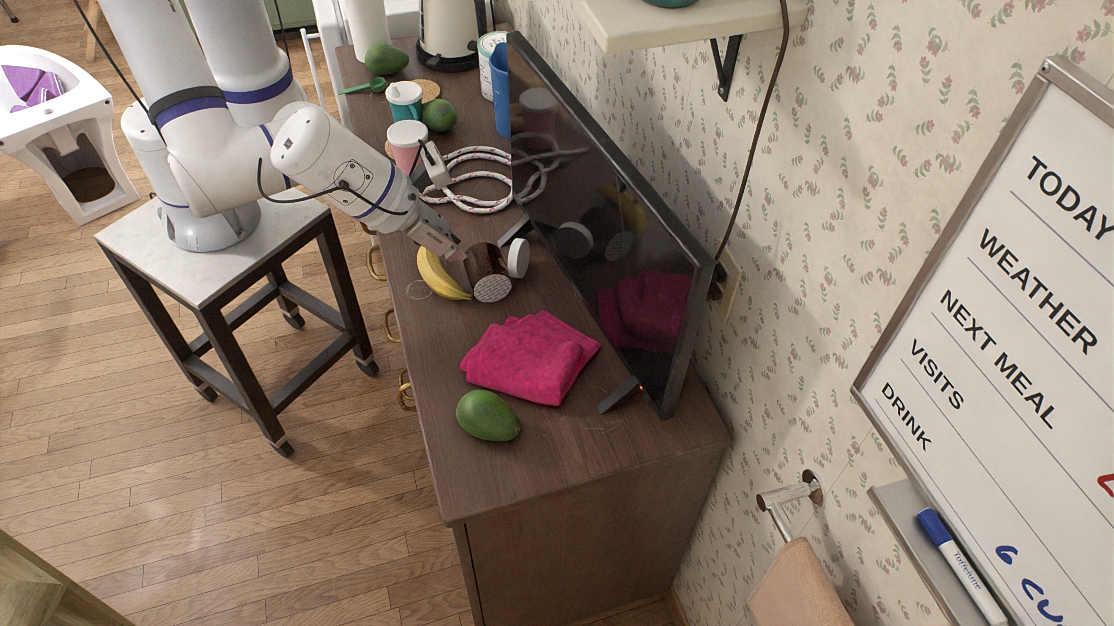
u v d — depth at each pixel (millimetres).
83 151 2625
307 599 1697
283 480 1890
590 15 705
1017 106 508
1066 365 522
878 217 697
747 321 1009
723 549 1300
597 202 1008
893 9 618
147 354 2140
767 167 869
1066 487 545
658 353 986
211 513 1827
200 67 1013
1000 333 573
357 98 1634
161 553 1758
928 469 694
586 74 1440
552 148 1099
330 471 1910
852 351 786
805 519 976
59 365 2106
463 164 1492
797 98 779
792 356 912
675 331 915
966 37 553
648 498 1182
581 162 1014
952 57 570
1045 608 592
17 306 2245
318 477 1898
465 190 1440
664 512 1252
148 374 2094
